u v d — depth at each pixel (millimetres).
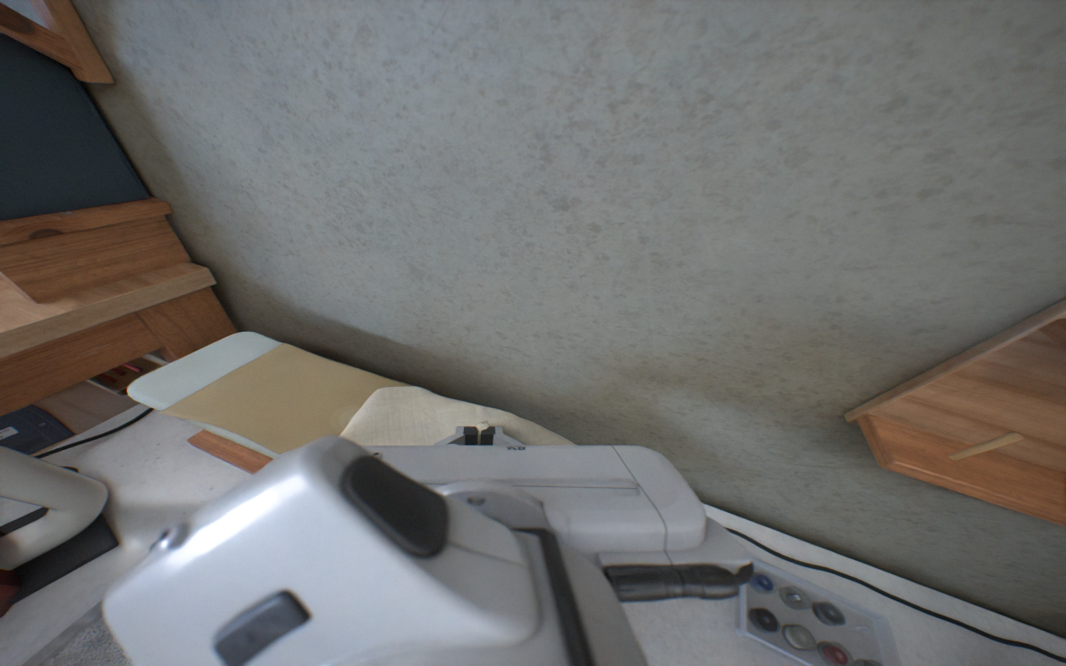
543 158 231
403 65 223
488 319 355
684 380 316
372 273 372
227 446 383
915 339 223
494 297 331
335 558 72
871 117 165
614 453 195
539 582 85
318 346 534
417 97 233
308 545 73
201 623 73
